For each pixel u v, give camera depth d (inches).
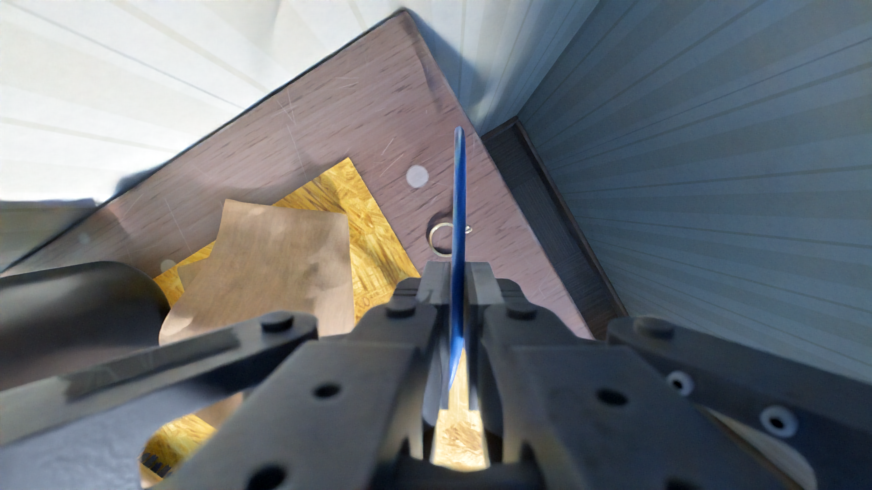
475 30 11.51
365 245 8.52
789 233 13.23
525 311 2.25
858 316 12.43
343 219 8.02
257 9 5.92
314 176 8.46
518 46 15.58
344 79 8.21
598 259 37.29
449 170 8.32
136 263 8.85
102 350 6.89
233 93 7.65
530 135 35.85
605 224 30.01
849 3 8.22
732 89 12.19
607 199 26.85
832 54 9.05
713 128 13.86
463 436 8.90
